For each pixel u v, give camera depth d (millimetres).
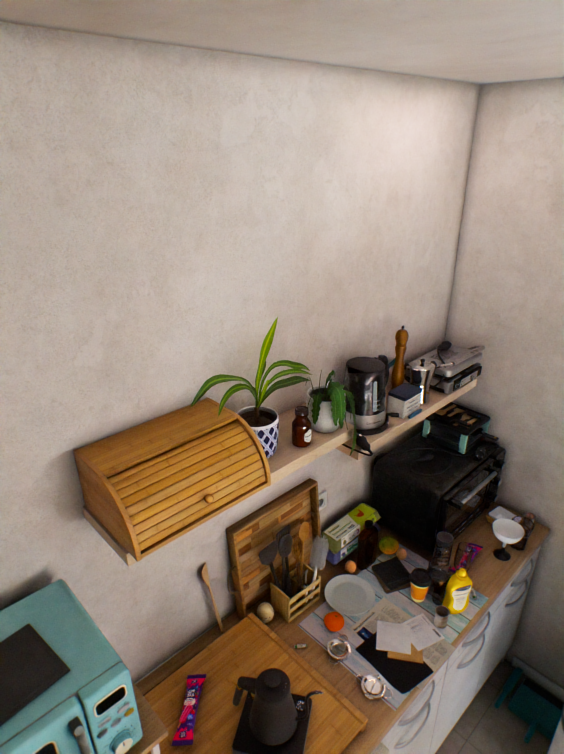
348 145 1509
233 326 1423
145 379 1277
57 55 924
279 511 1834
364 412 1731
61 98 949
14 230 965
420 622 1804
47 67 919
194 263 1268
